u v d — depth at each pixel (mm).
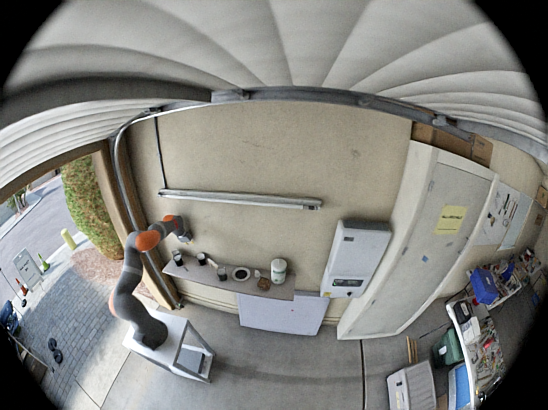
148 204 1406
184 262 1518
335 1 84
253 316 1689
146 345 692
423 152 673
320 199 1079
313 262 1350
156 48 162
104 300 1717
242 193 1157
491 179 505
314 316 1539
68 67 73
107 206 1182
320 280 1439
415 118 582
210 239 1437
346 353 1409
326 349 1497
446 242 796
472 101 172
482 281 750
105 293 1835
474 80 92
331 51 226
